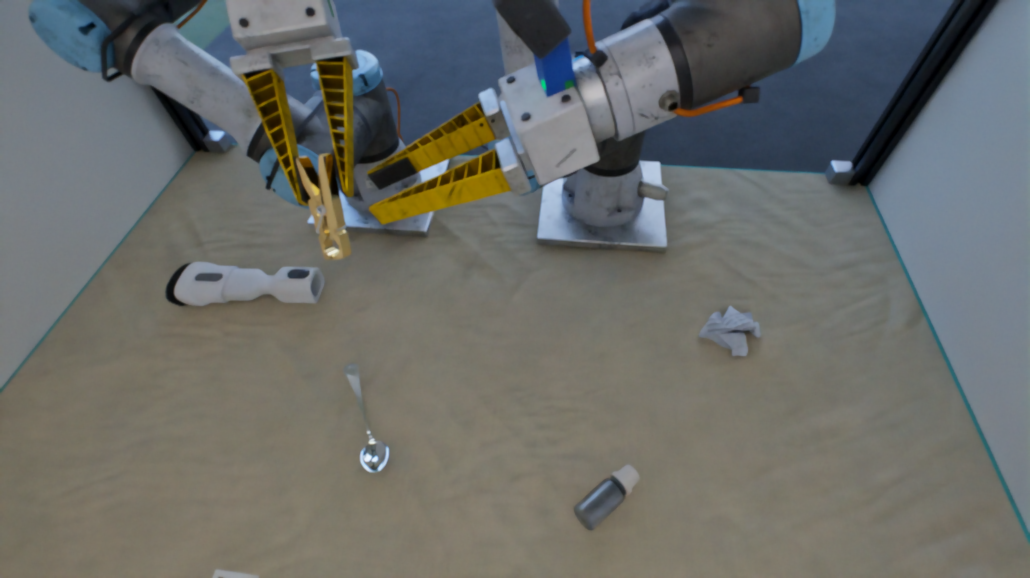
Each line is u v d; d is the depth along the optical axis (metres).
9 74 0.597
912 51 2.468
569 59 0.287
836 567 0.471
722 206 0.771
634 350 0.621
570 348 0.625
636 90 0.295
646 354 0.617
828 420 0.559
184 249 0.749
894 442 0.542
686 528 0.495
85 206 0.703
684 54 0.291
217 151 0.890
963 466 0.524
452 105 2.296
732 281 0.682
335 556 0.489
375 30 2.768
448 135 0.344
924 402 0.568
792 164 1.974
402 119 2.239
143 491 0.533
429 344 0.635
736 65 0.293
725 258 0.707
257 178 0.845
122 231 0.764
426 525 0.504
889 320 0.637
